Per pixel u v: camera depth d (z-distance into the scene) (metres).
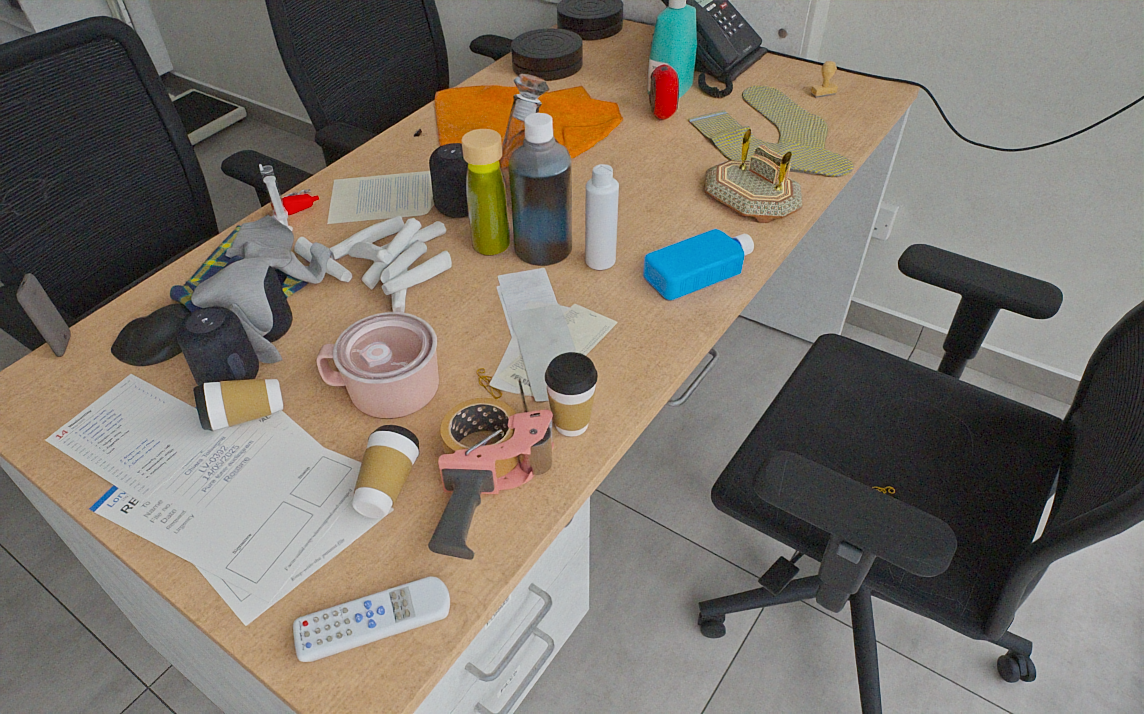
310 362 1.171
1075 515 0.973
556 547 1.038
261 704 1.030
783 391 1.457
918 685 1.531
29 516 1.940
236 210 2.844
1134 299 1.770
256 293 1.126
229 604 0.898
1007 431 1.347
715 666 1.582
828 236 1.961
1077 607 1.624
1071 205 1.727
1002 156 1.749
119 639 1.696
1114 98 1.577
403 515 0.970
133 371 1.179
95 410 1.125
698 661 1.591
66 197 1.646
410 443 0.983
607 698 1.550
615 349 1.153
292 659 0.848
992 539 1.200
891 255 2.054
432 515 0.967
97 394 1.149
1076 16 1.537
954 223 1.903
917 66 1.742
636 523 1.825
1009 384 2.056
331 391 1.126
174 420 1.101
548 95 1.669
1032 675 1.495
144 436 1.083
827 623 1.631
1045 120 1.660
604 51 1.850
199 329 1.063
